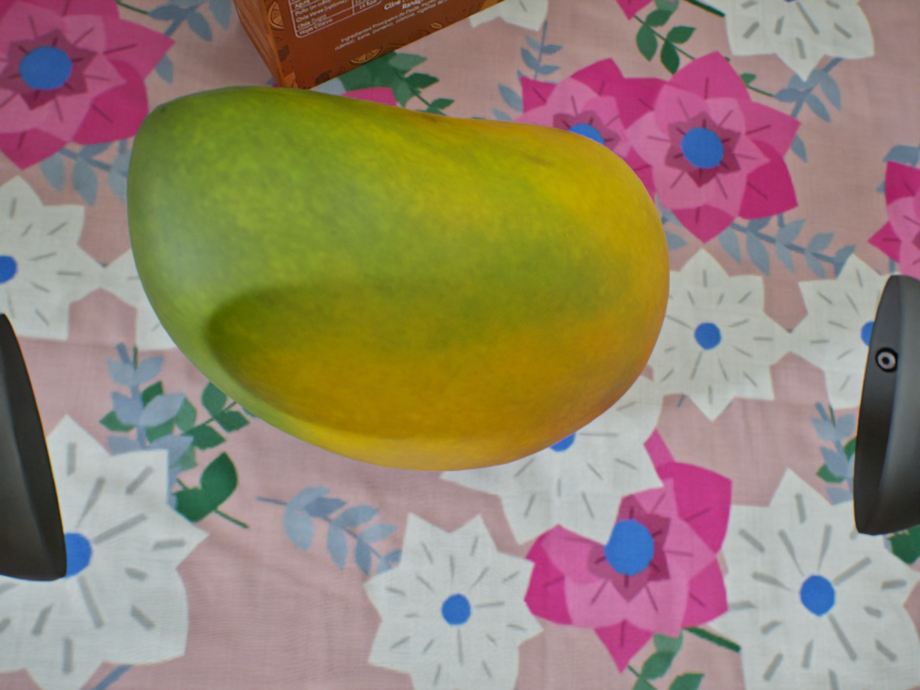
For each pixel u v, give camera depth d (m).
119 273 0.222
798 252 0.254
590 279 0.150
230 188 0.119
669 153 0.256
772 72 0.270
